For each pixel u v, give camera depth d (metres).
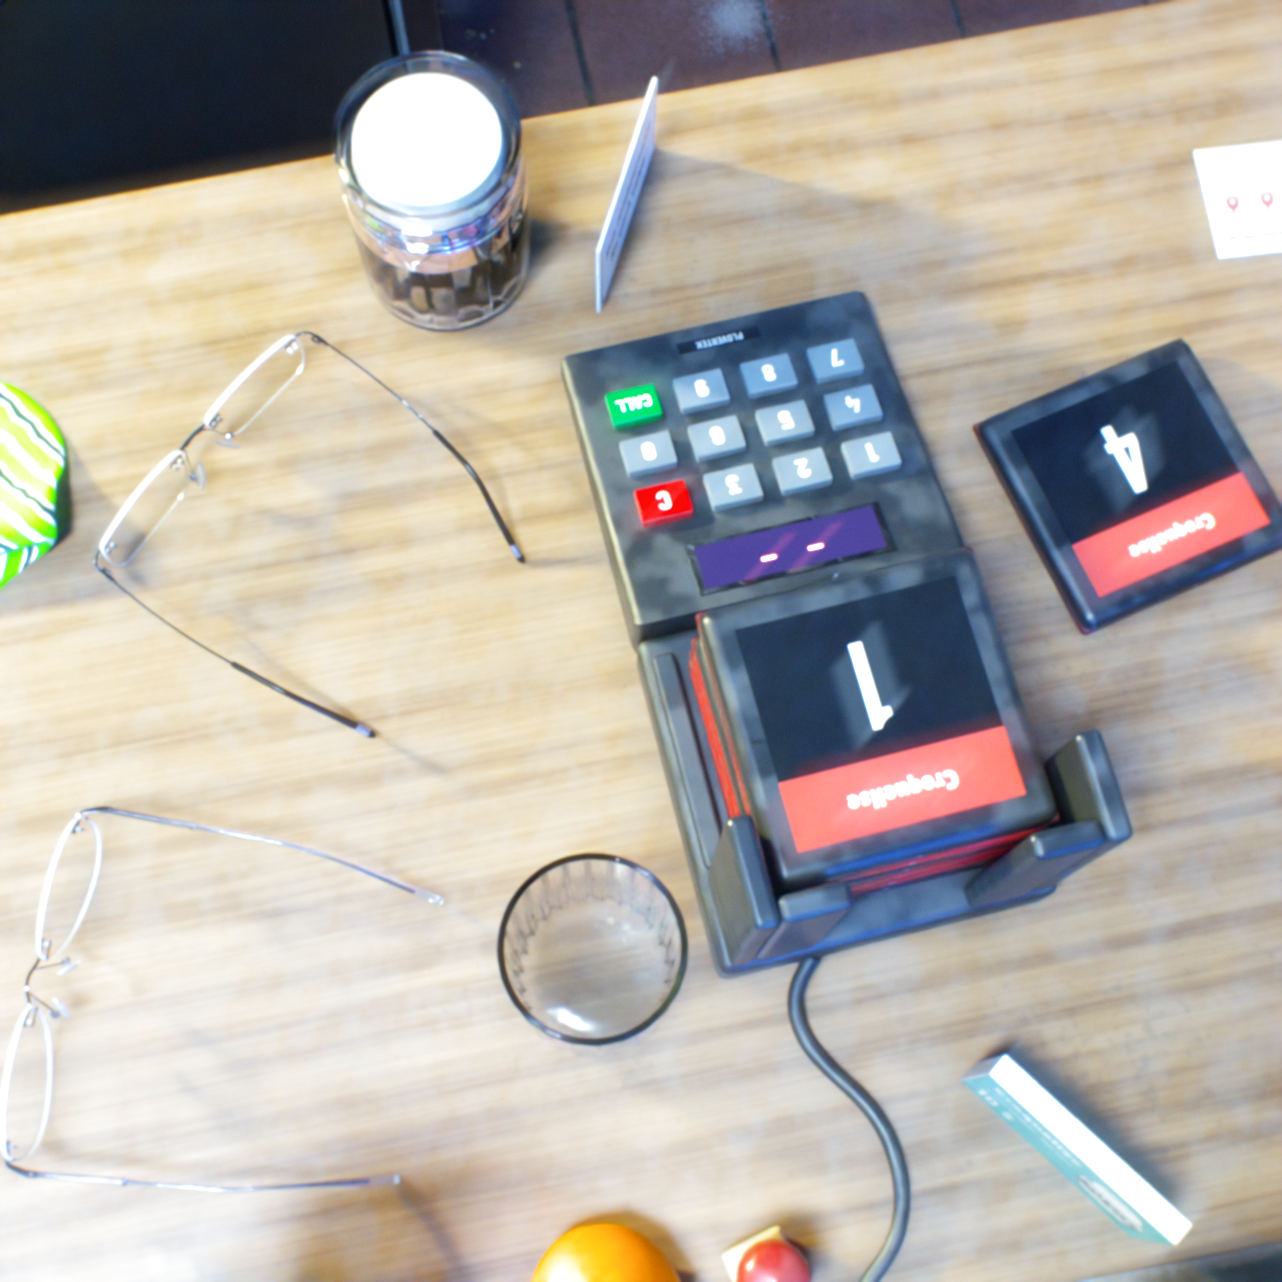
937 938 0.706
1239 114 0.806
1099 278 0.784
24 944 0.705
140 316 0.779
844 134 0.803
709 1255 0.674
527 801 0.721
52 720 0.730
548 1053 0.694
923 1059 0.693
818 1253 0.674
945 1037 0.696
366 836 0.717
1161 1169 0.682
